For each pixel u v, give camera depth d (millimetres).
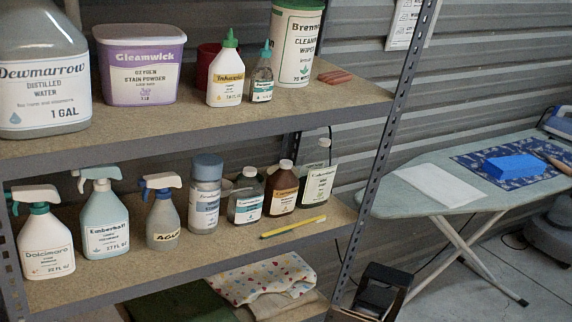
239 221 1291
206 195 1190
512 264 2669
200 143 961
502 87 2058
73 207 1301
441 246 2615
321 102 1114
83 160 855
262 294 1587
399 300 941
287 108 1066
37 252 1021
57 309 1015
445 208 1594
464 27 1729
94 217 1073
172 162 1428
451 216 2470
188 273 1155
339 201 1461
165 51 944
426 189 1675
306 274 1602
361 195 1608
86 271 1108
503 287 2466
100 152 863
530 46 1997
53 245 1027
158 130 919
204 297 1529
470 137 2149
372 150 1889
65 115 844
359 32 1505
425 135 2007
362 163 1871
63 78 807
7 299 934
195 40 1251
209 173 1157
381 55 1605
